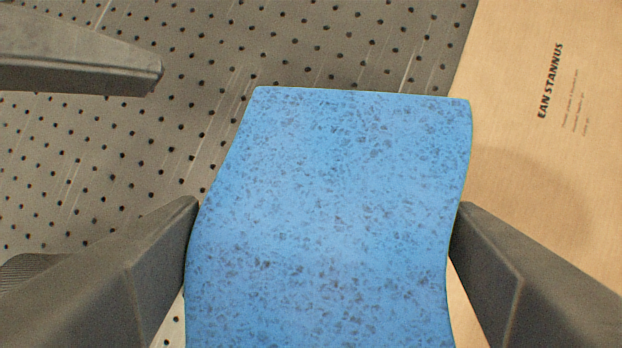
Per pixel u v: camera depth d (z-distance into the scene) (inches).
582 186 14.53
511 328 2.99
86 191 16.99
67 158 17.12
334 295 3.85
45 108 17.71
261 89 4.91
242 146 4.62
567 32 15.63
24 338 2.02
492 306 3.32
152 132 16.87
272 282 3.97
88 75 3.15
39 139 17.46
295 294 3.90
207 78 17.03
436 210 4.07
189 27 17.57
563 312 2.35
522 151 15.01
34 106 17.81
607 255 13.97
